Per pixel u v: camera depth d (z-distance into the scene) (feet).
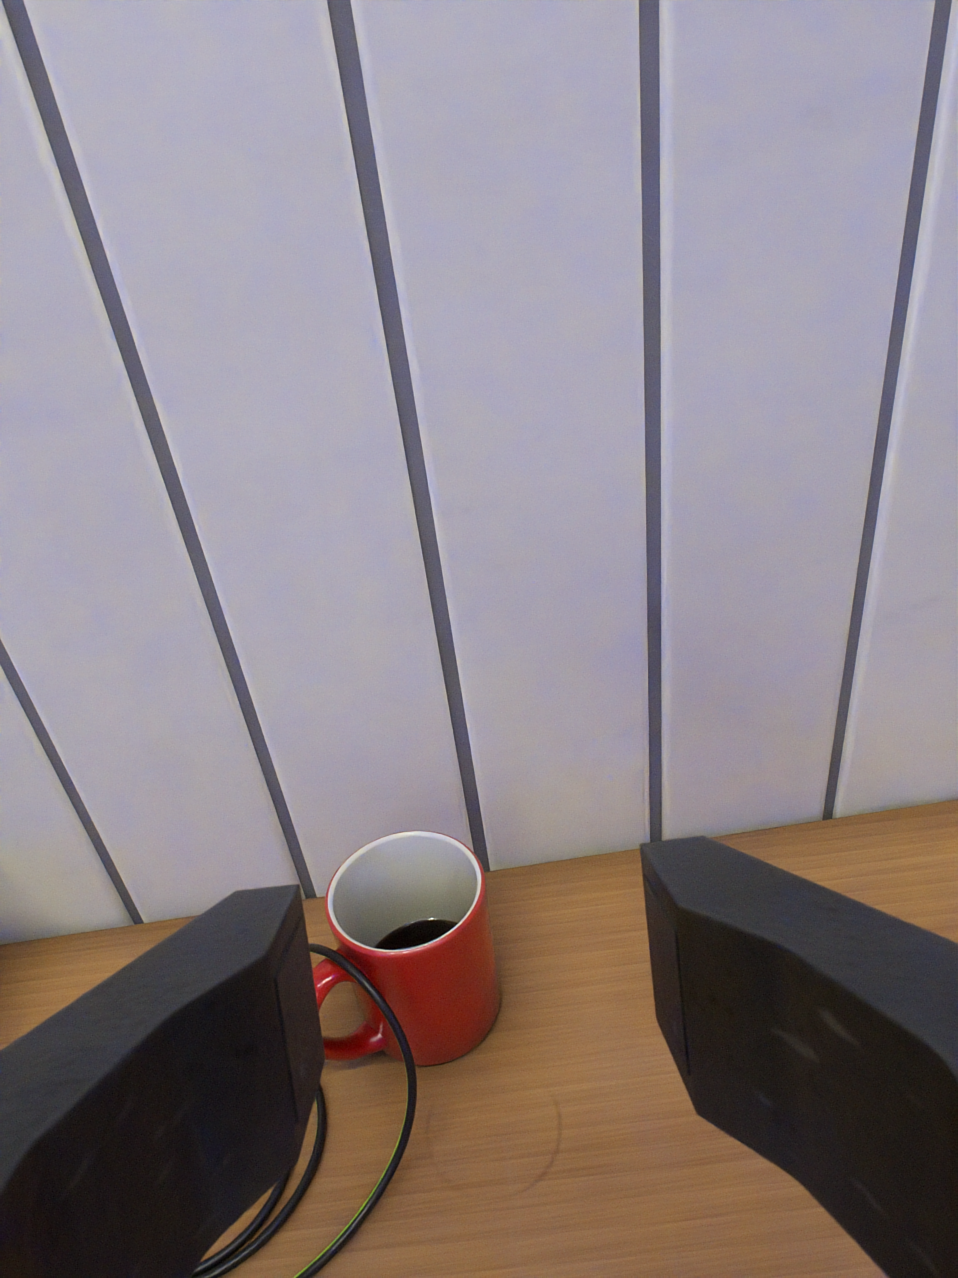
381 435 1.285
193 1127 0.273
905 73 1.089
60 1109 0.223
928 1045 0.208
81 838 1.668
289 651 1.476
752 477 1.375
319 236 1.133
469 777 1.689
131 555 1.356
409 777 1.653
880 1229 0.237
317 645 1.475
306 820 1.690
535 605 1.470
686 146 1.113
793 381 1.295
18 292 1.139
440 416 1.279
